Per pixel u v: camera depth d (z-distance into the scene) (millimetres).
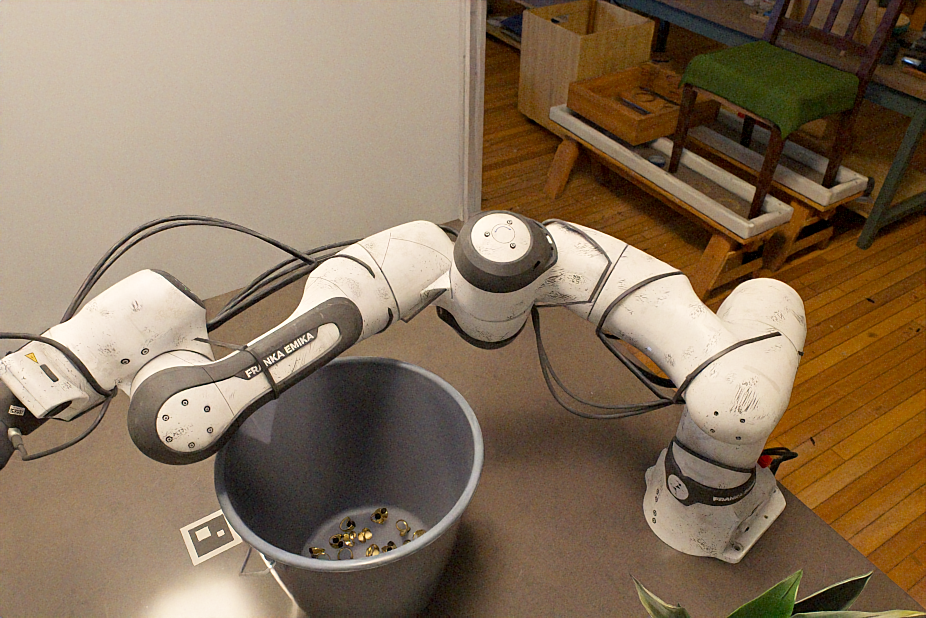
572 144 3227
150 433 661
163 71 1159
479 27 1388
